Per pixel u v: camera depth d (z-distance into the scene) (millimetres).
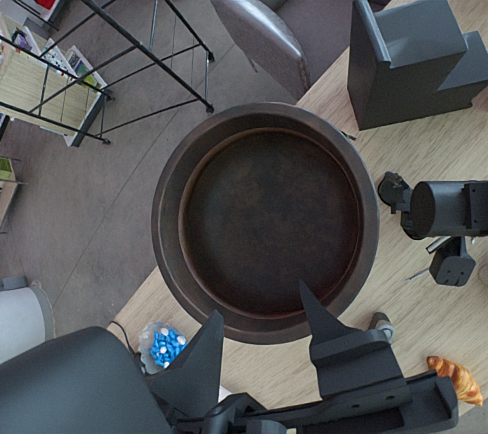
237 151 324
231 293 310
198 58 1796
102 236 2072
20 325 2074
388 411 68
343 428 72
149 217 1847
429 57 222
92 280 2105
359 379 66
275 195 328
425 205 218
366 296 415
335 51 926
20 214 2903
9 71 1431
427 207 214
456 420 56
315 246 301
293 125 235
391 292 398
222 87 1680
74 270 2240
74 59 2336
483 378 318
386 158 419
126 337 621
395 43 237
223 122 246
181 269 278
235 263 339
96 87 2080
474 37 272
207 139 268
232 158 332
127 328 641
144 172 1906
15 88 1537
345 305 186
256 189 339
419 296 377
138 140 1969
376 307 406
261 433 63
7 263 3034
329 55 935
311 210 308
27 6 2744
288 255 315
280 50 781
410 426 59
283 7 1028
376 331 72
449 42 213
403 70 244
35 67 1544
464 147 362
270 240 326
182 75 1843
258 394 478
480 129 351
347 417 74
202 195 342
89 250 2145
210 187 345
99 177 2152
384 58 224
